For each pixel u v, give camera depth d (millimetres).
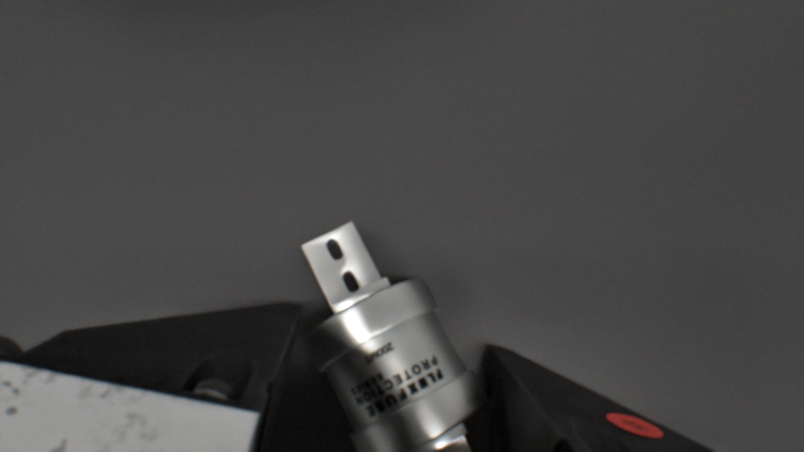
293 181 157
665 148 164
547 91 168
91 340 87
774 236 159
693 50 173
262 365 93
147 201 154
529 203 158
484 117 165
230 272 150
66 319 145
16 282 147
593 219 158
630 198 160
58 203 153
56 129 158
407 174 159
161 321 103
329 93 164
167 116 161
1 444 60
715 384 148
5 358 74
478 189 159
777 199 162
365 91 165
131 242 151
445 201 157
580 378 147
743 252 157
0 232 150
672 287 154
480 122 164
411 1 174
